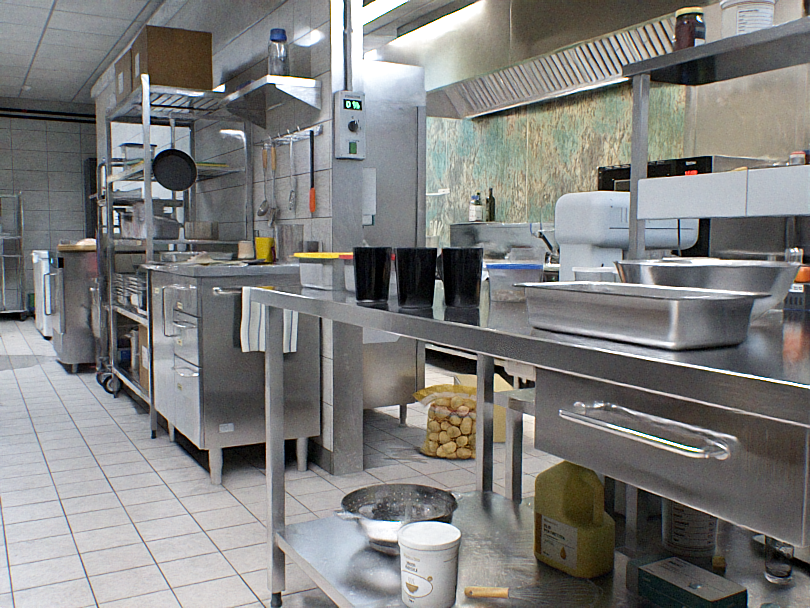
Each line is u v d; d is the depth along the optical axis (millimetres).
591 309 1033
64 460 3604
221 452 3257
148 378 4153
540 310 1127
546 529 1920
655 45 4824
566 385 1052
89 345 5923
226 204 4611
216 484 3256
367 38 6875
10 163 9907
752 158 4080
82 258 5855
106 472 3421
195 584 2319
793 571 1949
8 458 3637
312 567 1913
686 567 1762
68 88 9266
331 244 3305
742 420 814
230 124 4481
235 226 4473
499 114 6622
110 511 2935
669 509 2058
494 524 2199
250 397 3261
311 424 3402
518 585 1814
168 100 4268
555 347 1025
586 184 5728
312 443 3571
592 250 2277
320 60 3334
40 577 2368
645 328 954
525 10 4584
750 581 1890
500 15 4797
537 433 1110
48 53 7513
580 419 969
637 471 945
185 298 3290
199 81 4050
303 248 3494
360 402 3411
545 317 1119
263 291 2034
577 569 1849
